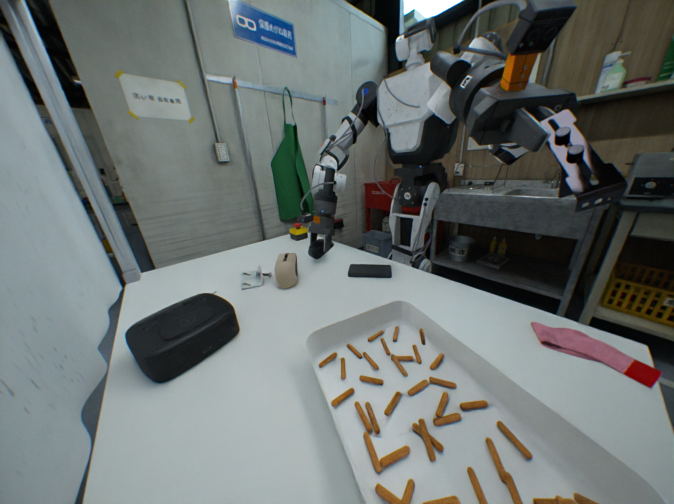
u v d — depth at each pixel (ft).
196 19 4.236
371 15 8.494
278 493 0.763
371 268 2.310
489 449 0.829
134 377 1.243
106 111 3.718
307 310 1.757
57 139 20.594
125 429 0.984
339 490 0.762
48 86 1.848
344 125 3.010
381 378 1.152
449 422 0.926
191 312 1.447
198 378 1.216
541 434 0.853
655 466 0.773
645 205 3.290
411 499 0.728
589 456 0.731
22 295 0.926
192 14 4.181
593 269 5.332
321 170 2.650
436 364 1.186
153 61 3.967
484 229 7.115
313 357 1.267
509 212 4.860
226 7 4.508
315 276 2.309
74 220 1.749
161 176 4.401
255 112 5.338
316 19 5.860
